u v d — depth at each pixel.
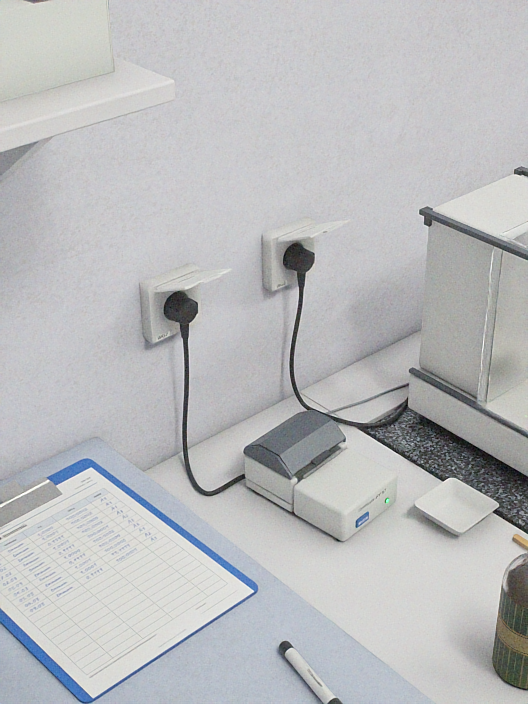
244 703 1.092
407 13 1.535
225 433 1.614
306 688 1.107
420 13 1.552
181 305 1.414
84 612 1.193
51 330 1.351
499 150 1.799
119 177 1.326
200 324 1.513
